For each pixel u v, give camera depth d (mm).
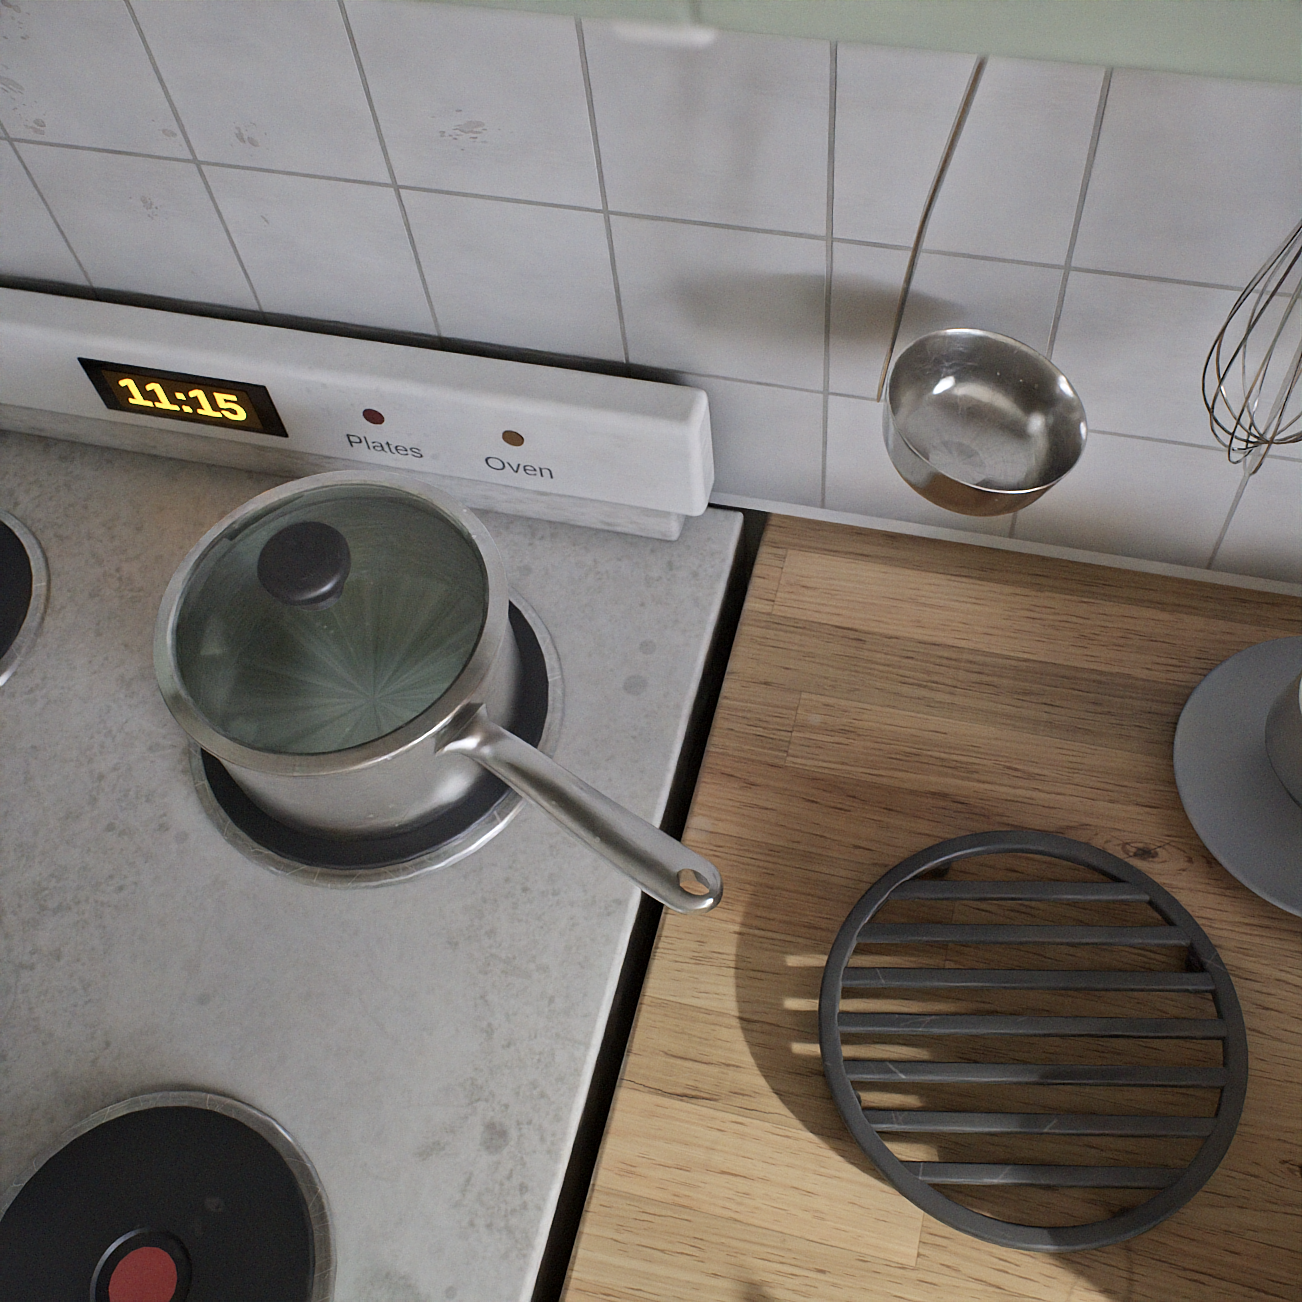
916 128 574
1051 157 569
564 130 619
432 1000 677
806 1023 658
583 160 631
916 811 707
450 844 712
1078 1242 585
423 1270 616
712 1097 644
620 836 616
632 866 607
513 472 773
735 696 748
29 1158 654
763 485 794
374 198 683
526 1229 622
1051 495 740
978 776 714
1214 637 743
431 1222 626
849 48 551
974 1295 595
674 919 688
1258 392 596
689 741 761
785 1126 635
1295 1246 595
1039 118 556
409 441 774
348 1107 654
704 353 716
